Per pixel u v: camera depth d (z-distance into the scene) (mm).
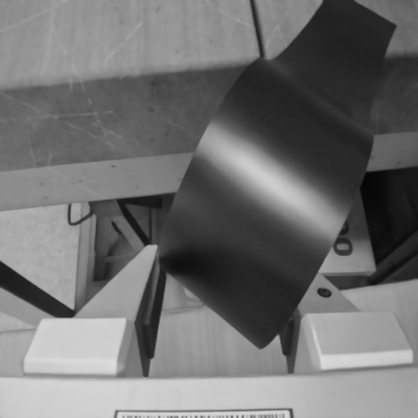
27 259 1014
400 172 682
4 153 195
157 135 199
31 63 161
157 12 175
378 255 790
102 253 719
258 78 79
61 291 979
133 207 842
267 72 82
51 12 175
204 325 193
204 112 188
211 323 193
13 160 202
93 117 181
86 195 263
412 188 643
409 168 648
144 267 93
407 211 665
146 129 194
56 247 1031
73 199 266
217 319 194
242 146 72
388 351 62
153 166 242
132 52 164
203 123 195
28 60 162
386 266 703
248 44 167
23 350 186
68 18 173
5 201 256
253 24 174
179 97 177
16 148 193
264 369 184
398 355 62
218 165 72
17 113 171
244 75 78
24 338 188
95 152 205
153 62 162
